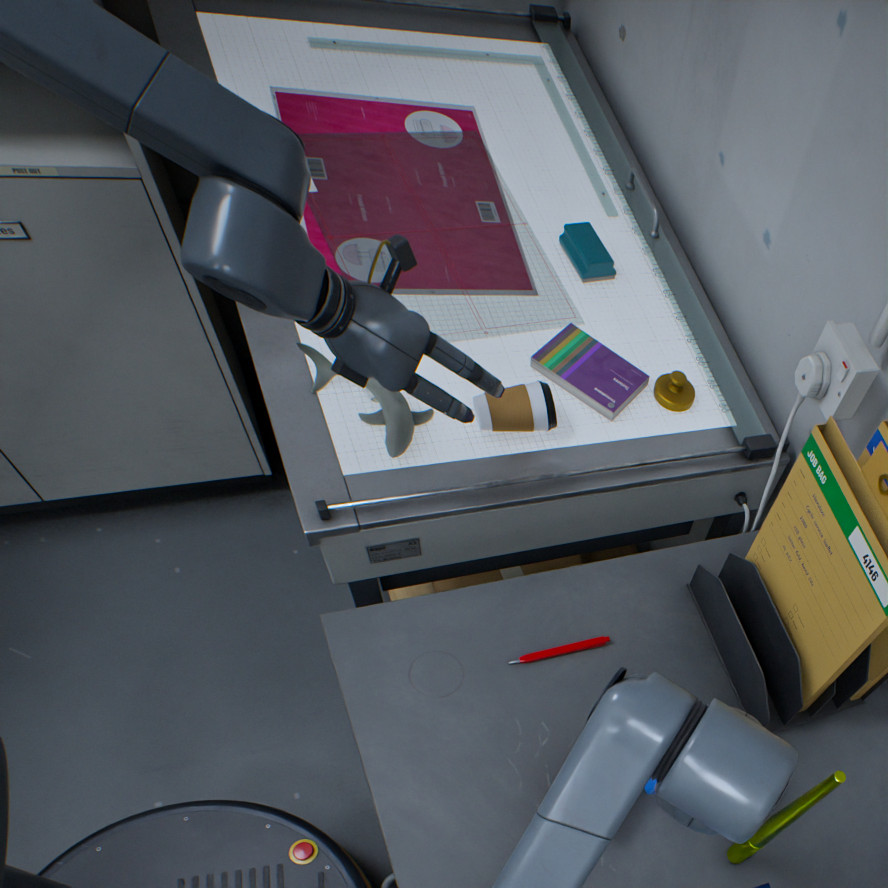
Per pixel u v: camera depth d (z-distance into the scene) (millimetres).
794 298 1091
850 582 847
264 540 1825
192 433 1623
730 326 1266
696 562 1102
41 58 505
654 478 1088
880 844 1012
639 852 915
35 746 1526
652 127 1313
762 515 1345
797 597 959
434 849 850
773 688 1029
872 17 831
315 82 1198
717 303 1283
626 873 901
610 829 488
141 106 538
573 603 1019
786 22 951
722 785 467
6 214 1151
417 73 1274
